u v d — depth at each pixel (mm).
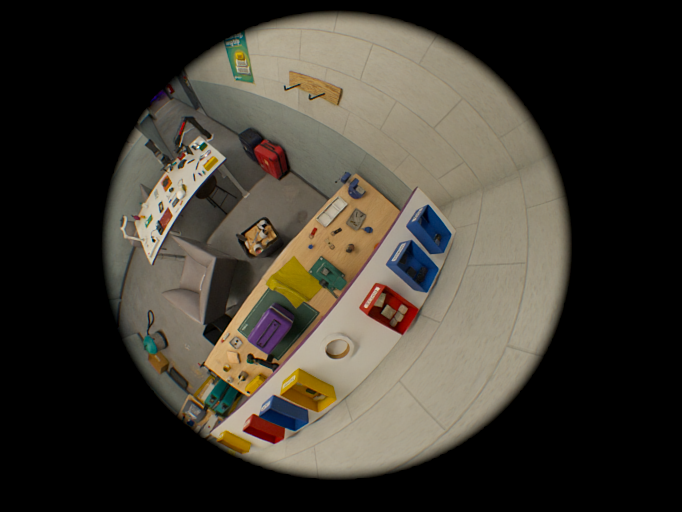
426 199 545
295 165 1715
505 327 164
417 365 308
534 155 173
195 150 955
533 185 201
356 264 1028
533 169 199
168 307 1313
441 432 95
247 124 1404
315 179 1724
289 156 1599
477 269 349
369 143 822
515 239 245
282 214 1865
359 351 421
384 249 479
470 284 344
